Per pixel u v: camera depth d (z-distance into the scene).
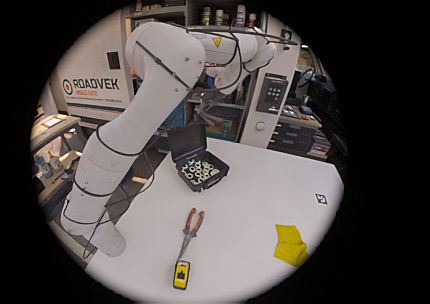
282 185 0.795
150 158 2.265
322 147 1.367
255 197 0.728
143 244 0.530
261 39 0.315
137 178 1.916
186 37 0.153
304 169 0.909
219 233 0.578
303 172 0.885
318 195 0.727
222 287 0.418
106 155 0.213
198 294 0.400
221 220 0.625
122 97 1.501
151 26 0.164
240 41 0.254
